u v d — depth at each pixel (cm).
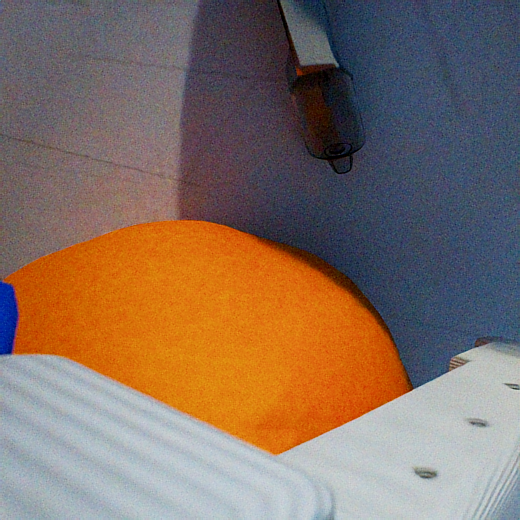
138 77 8.2
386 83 8.9
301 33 7.0
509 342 7.7
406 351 10.8
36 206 8.6
